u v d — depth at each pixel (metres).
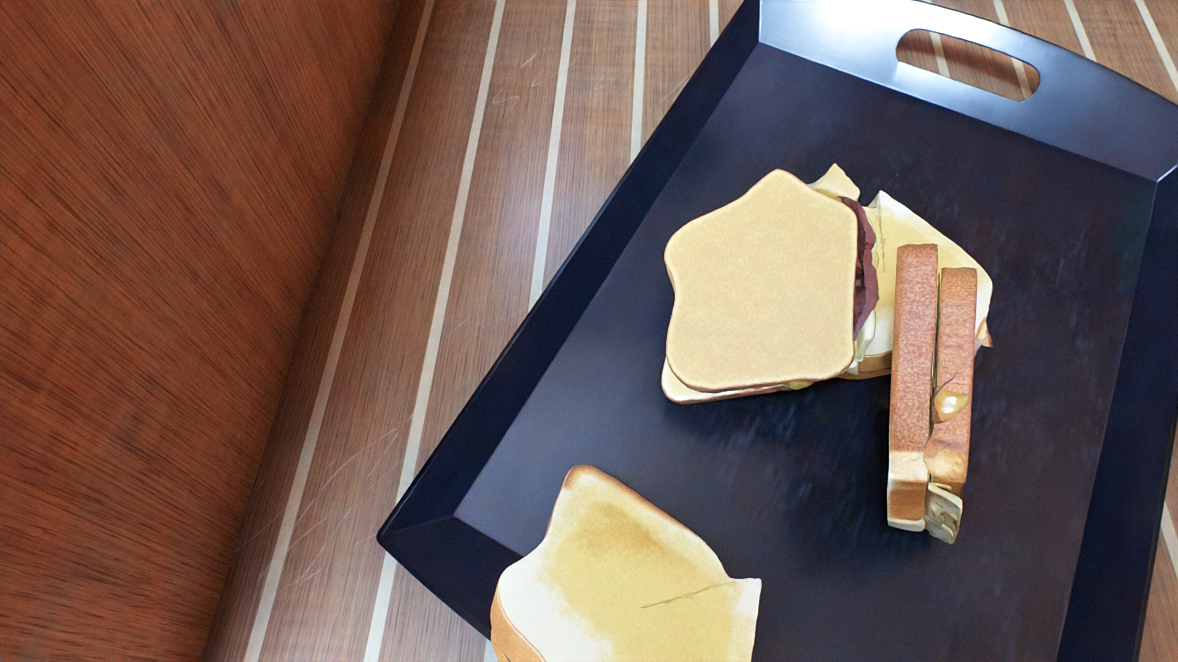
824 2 0.524
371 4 0.510
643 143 0.498
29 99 0.224
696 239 0.389
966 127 0.501
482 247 0.455
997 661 0.335
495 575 0.339
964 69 0.534
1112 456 0.378
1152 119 0.471
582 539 0.317
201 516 0.332
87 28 0.246
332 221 0.462
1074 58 0.479
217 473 0.344
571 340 0.418
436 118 0.510
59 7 0.234
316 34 0.424
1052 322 0.424
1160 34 0.553
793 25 0.534
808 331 0.359
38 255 0.231
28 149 0.225
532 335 0.397
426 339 0.423
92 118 0.251
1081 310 0.428
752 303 0.370
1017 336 0.419
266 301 0.382
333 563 0.360
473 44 0.548
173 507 0.310
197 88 0.311
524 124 0.507
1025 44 0.487
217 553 0.347
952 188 0.474
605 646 0.279
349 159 0.485
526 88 0.525
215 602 0.348
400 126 0.506
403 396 0.405
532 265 0.448
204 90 0.316
